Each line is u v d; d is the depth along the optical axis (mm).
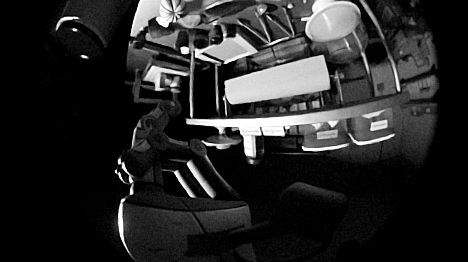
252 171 2480
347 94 1550
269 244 599
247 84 416
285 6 389
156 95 1890
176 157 65
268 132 401
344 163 1286
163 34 420
